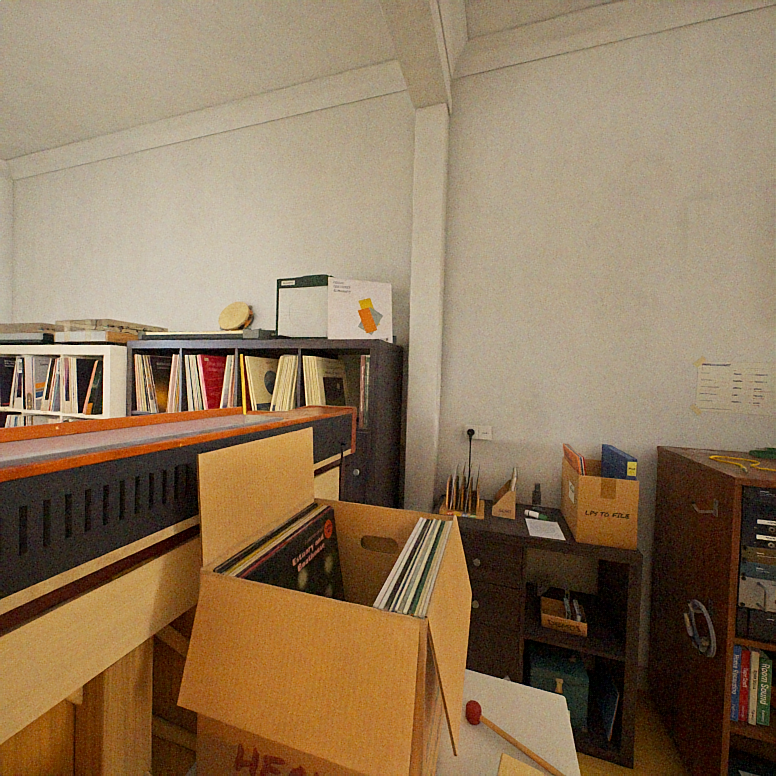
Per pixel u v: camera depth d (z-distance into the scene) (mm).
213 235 2313
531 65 1714
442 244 1777
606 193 1622
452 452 1850
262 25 1679
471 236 1809
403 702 407
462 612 612
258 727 442
